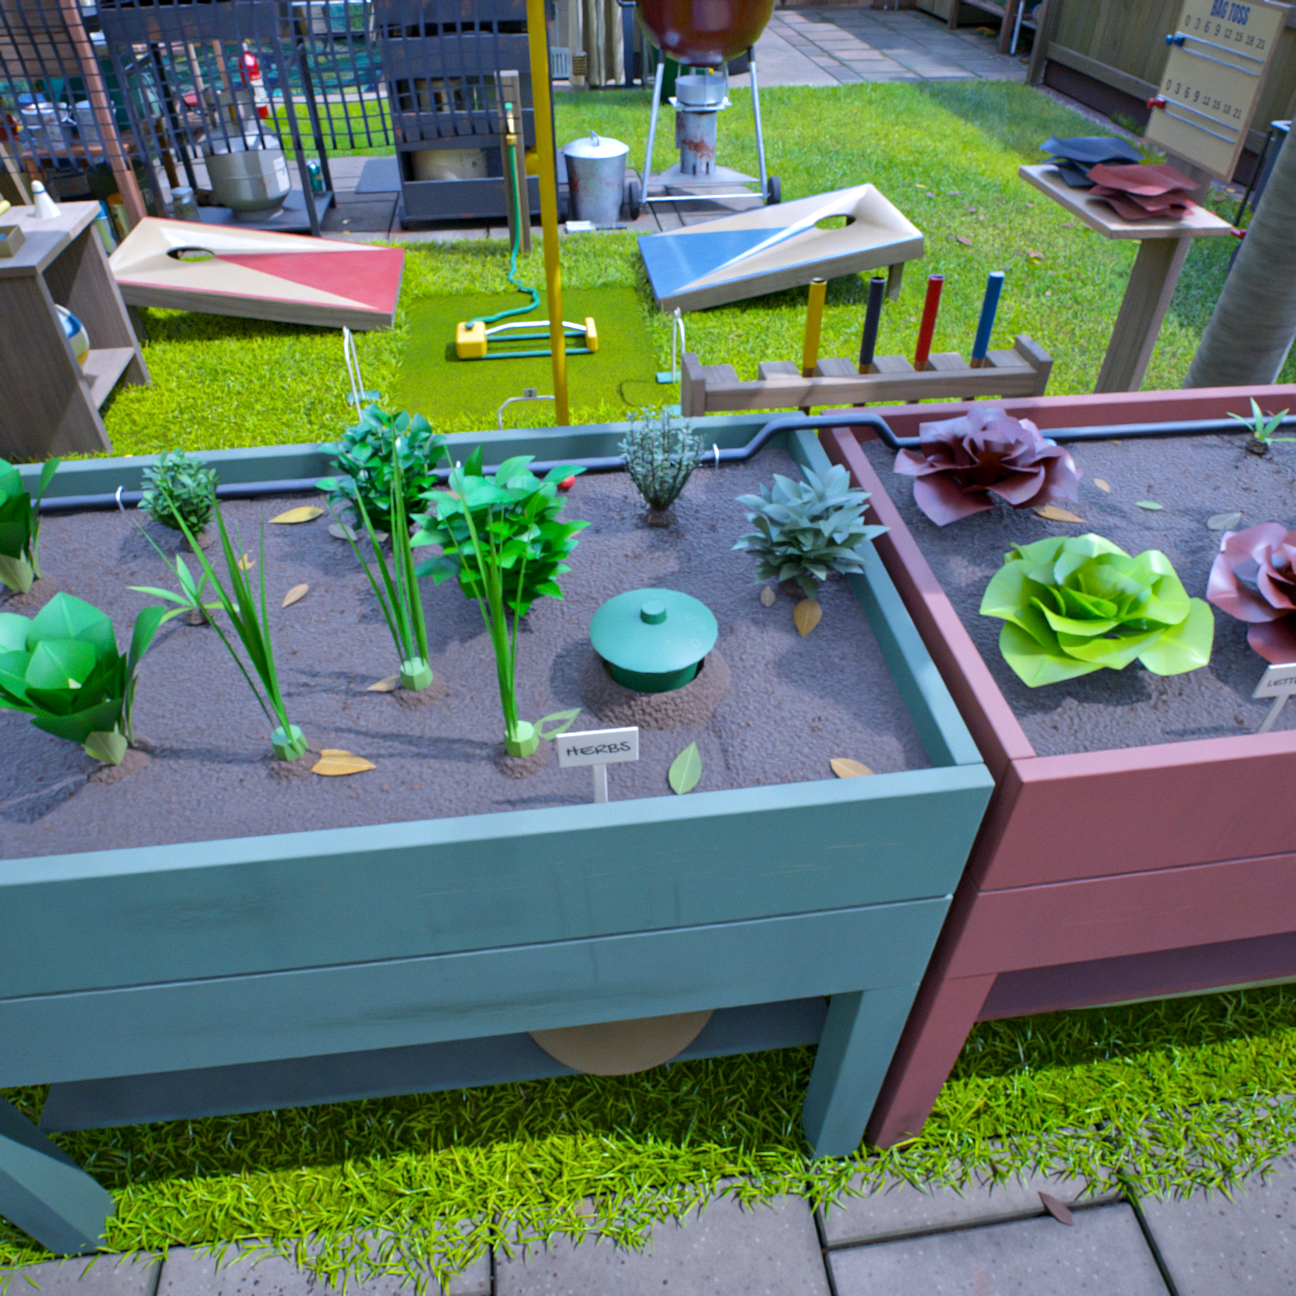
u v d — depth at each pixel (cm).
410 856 69.2
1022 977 121.0
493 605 68.4
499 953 79.2
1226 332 143.9
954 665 83.5
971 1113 124.6
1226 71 166.7
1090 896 85.7
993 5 695.5
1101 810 76.7
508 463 86.0
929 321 152.7
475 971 80.6
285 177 371.2
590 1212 117.0
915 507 106.9
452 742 80.4
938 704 78.9
